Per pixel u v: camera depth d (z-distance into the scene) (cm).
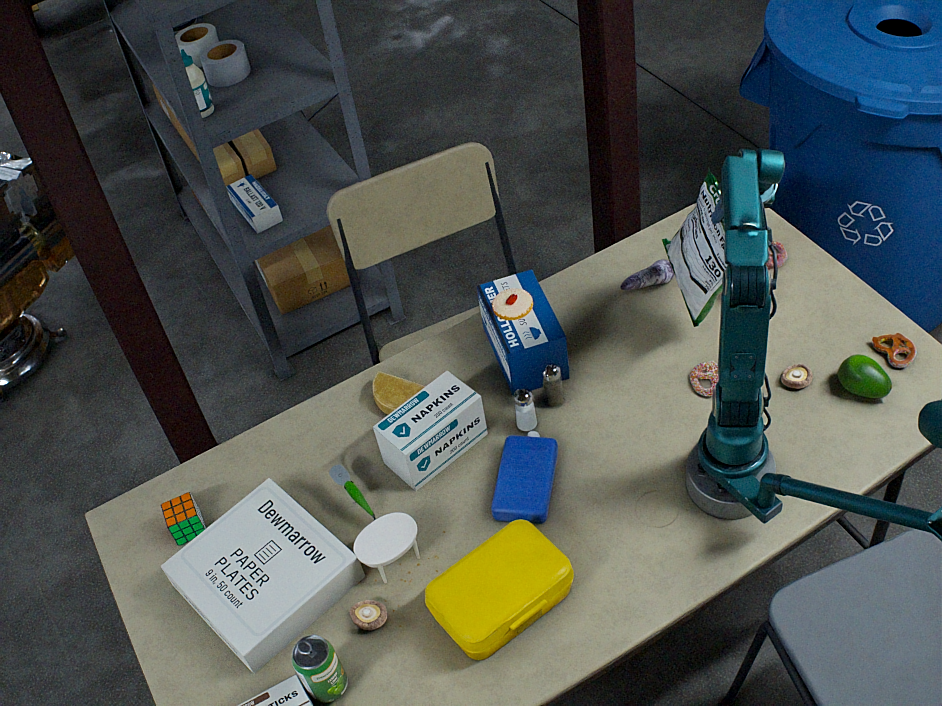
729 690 211.7
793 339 189.7
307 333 303.1
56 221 327.9
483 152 228.9
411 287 325.6
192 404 232.1
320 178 292.0
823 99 233.7
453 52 422.0
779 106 253.3
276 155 303.4
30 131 175.0
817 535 244.2
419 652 156.5
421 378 196.0
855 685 169.6
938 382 177.6
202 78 247.9
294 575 162.1
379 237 229.8
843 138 238.1
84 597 260.4
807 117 241.9
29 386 319.0
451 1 454.2
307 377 304.8
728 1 424.9
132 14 304.7
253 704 148.7
